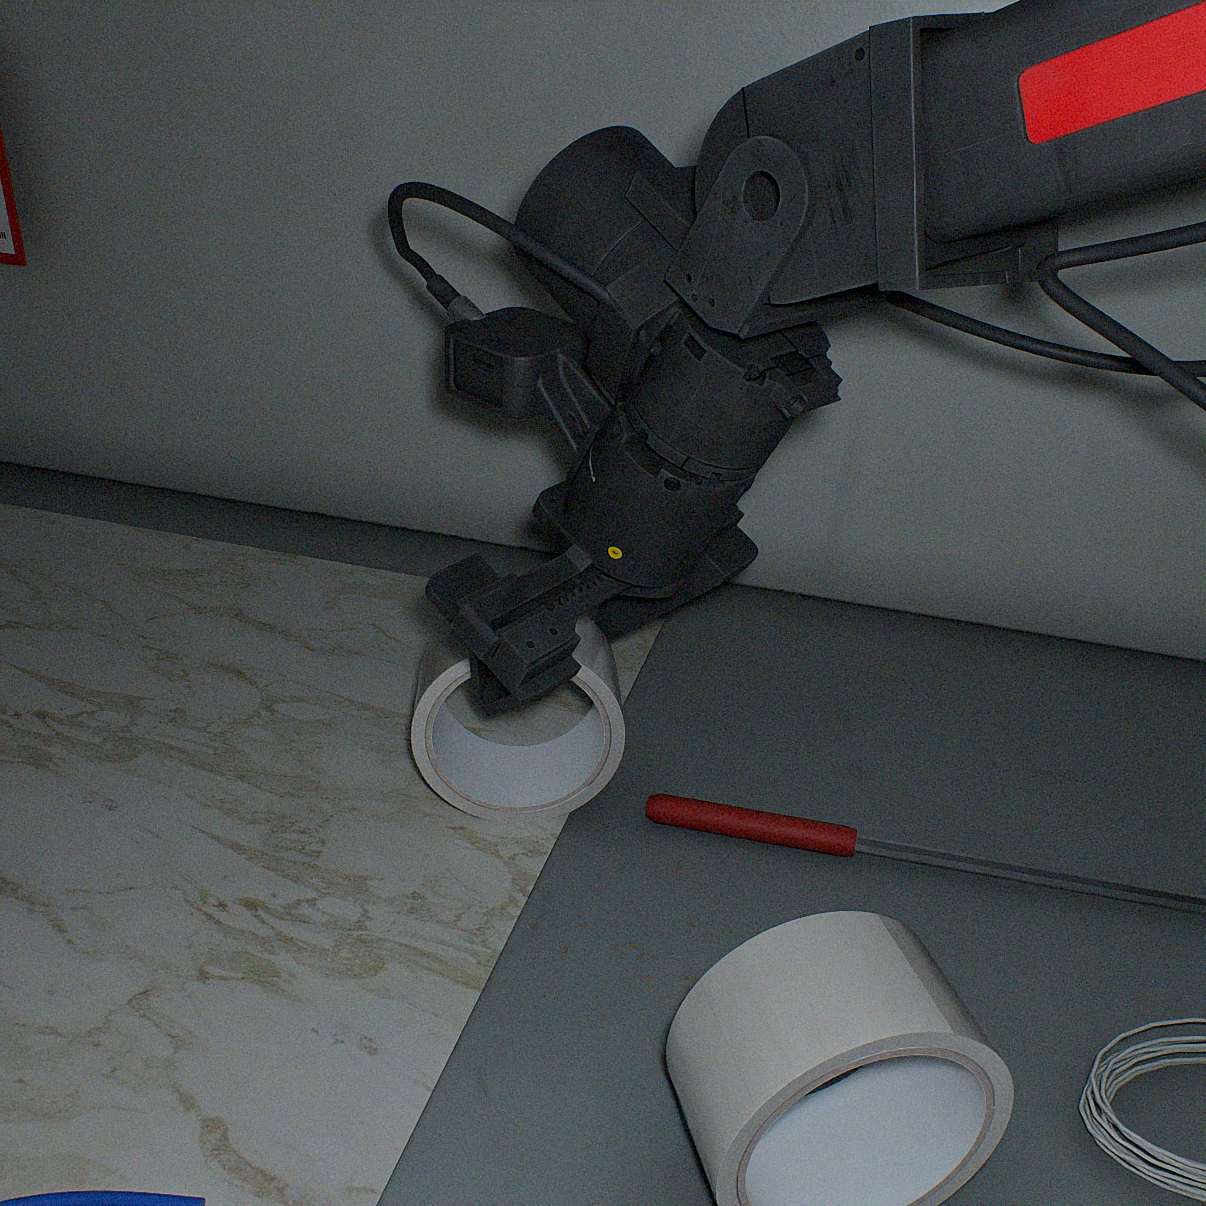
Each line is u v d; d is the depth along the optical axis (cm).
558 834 52.6
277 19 67.0
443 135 67.3
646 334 37.4
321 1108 39.5
